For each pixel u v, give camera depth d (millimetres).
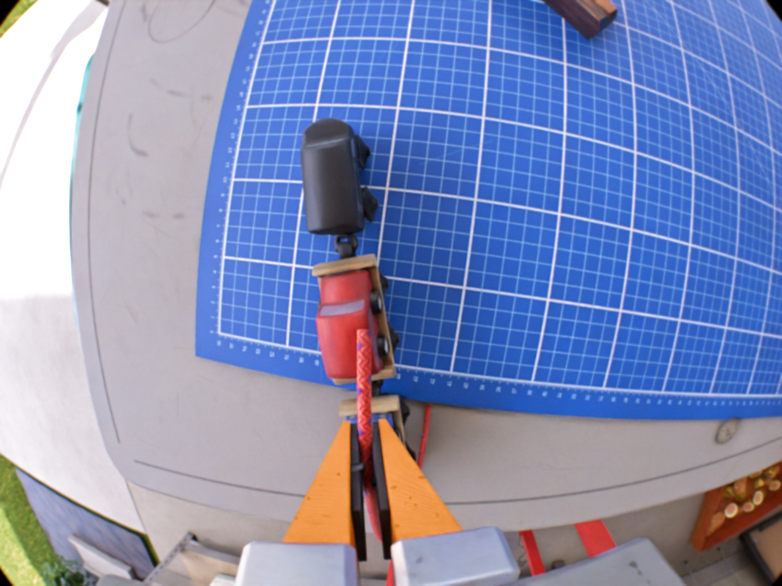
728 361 186
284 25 195
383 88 194
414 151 197
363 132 199
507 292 200
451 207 198
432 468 220
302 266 211
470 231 199
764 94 156
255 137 205
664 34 165
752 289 178
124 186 223
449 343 207
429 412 211
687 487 202
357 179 173
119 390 244
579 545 985
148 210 222
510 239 197
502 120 189
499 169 193
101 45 214
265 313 217
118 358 240
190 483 245
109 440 253
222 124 207
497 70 186
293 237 210
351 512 61
